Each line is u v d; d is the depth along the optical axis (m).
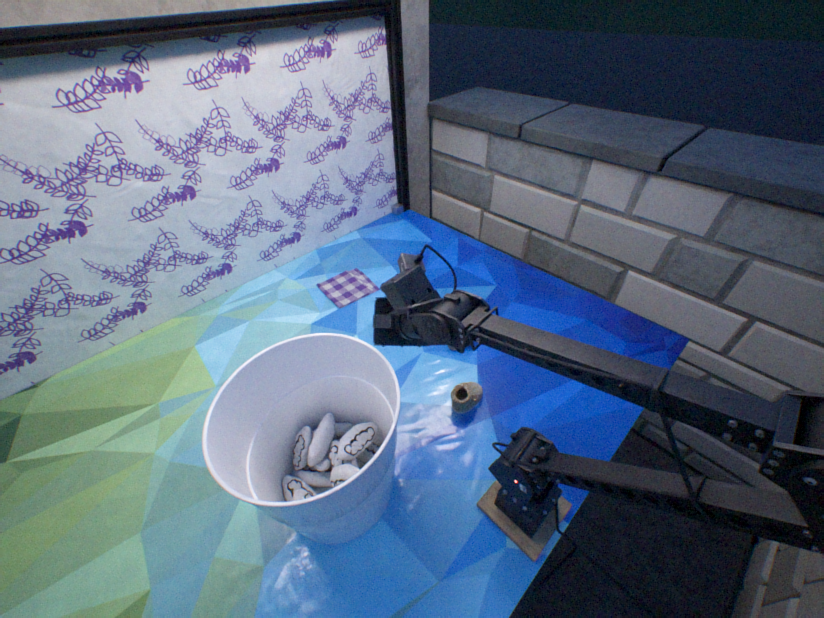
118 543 0.694
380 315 0.642
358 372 0.690
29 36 0.680
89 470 0.801
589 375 0.391
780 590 1.041
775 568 1.120
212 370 0.990
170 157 0.945
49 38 0.702
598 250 1.331
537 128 1.254
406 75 1.419
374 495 0.577
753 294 1.053
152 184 0.946
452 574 0.636
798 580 1.011
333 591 0.626
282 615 0.606
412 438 0.822
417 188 1.767
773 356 1.096
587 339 1.018
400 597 0.616
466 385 0.851
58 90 0.760
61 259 0.893
